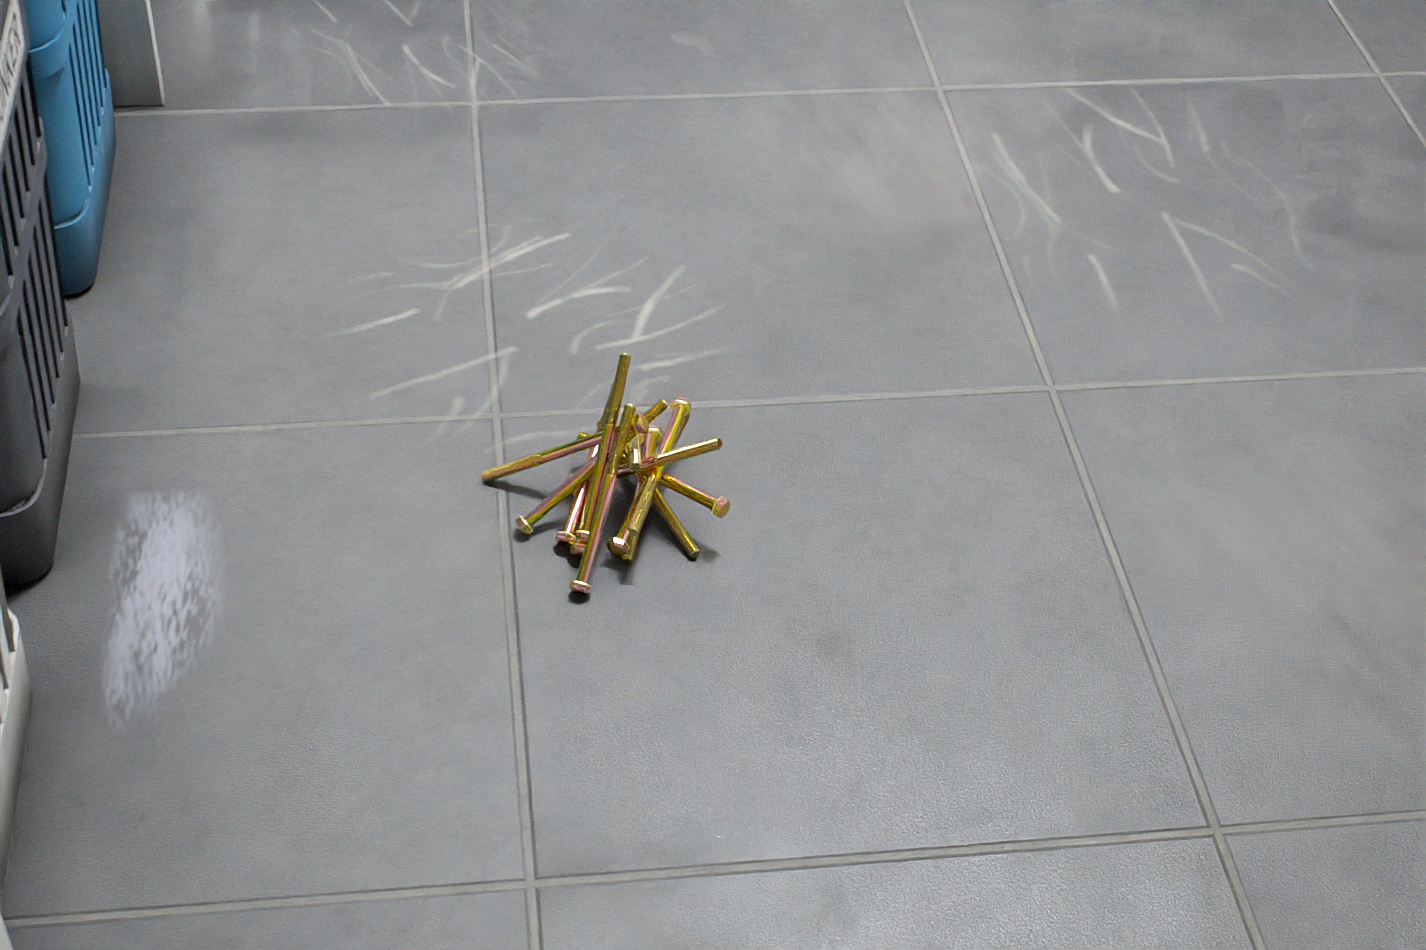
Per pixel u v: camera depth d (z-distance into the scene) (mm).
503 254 1786
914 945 1284
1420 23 2143
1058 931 1296
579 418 1633
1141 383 1694
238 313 1711
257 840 1321
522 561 1514
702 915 1294
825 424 1640
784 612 1488
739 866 1322
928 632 1479
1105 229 1850
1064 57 2063
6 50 1334
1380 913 1316
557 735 1395
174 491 1553
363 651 1443
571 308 1735
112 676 1417
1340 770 1401
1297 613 1509
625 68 2013
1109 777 1389
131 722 1388
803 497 1577
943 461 1614
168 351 1672
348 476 1573
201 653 1436
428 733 1392
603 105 1964
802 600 1497
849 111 1974
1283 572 1539
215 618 1460
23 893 1284
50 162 1626
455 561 1512
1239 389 1694
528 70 2003
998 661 1462
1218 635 1489
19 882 1290
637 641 1461
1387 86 2049
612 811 1350
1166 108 2002
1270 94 2029
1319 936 1301
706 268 1783
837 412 1651
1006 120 1974
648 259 1789
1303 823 1367
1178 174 1919
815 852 1333
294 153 1884
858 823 1351
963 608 1498
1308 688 1455
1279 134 1977
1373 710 1442
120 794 1343
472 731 1395
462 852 1321
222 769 1362
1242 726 1427
